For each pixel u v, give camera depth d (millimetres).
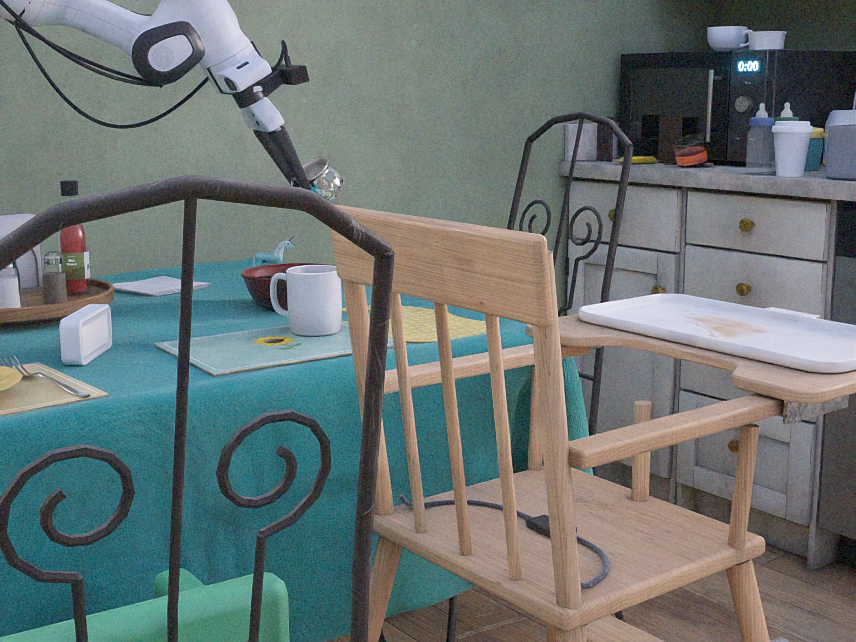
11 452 1290
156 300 2062
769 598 2589
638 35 3286
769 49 2867
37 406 1371
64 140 2342
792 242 2640
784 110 2737
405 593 1669
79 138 2360
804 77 2934
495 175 3046
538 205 3156
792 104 2922
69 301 1827
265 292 1918
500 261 1118
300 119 2665
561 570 1176
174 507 877
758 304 2737
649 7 3295
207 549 1463
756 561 2788
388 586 1465
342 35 2698
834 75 3009
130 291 2121
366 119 2775
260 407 1475
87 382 1499
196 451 1432
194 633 1029
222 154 2560
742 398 1321
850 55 3038
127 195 758
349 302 1369
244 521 1489
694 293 2886
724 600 2580
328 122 2712
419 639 2406
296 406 1504
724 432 2876
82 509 1353
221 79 1855
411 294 1256
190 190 778
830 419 2632
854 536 2620
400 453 1623
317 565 1569
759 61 2854
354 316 1371
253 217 2631
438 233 1186
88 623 990
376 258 891
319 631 1586
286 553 1534
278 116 1887
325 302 1720
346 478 1573
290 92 2638
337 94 2715
